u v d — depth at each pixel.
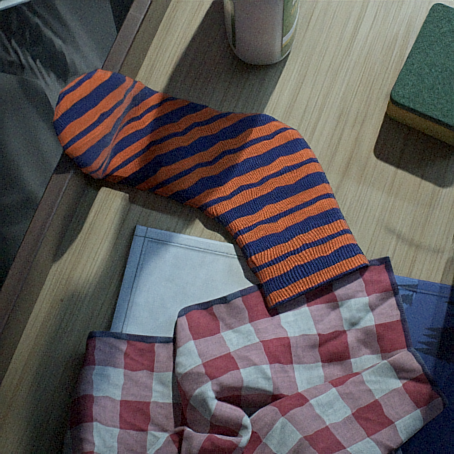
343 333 0.772
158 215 0.813
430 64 0.829
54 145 1.769
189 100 0.852
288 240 0.795
